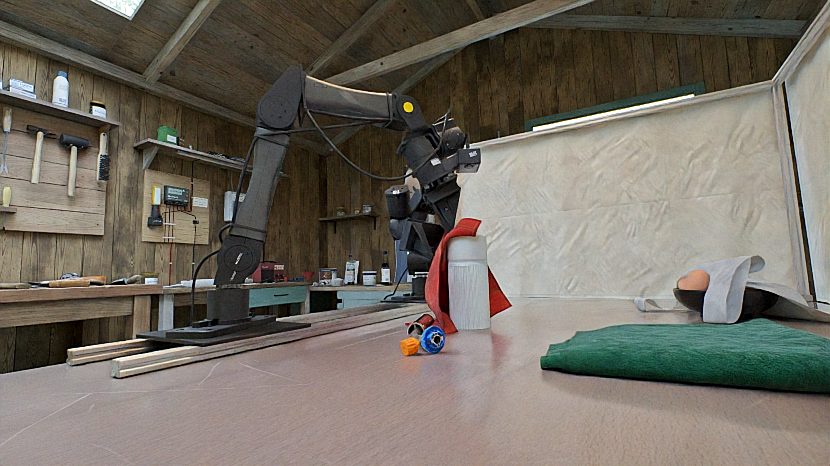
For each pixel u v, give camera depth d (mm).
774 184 1093
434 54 2255
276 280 2968
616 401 310
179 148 2380
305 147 3542
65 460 236
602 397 321
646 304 1055
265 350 564
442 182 774
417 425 274
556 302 1194
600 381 365
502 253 1507
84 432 279
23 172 1873
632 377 369
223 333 555
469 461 220
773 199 1092
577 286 1349
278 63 2697
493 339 599
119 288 1650
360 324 792
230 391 368
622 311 912
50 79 2006
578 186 1374
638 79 2494
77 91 2103
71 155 2009
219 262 604
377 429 269
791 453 218
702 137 1191
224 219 2801
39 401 354
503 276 1498
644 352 368
